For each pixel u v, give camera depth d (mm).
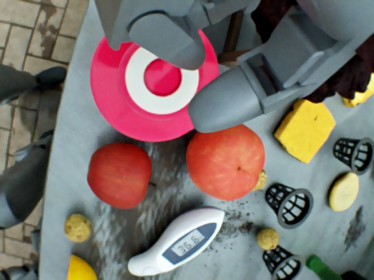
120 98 190
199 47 108
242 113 114
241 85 112
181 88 180
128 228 311
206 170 249
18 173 464
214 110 115
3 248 1067
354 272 466
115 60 184
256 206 359
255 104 111
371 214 455
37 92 995
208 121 118
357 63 190
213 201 337
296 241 399
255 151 253
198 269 355
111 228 307
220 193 256
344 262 463
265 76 124
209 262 357
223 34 297
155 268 282
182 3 76
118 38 79
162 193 314
